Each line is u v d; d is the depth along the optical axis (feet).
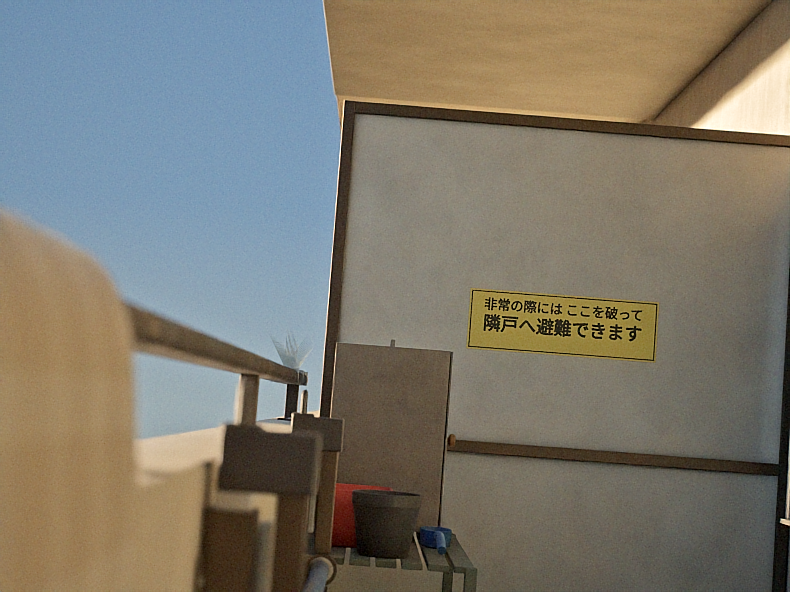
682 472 11.996
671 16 14.560
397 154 12.148
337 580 11.870
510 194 12.142
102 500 2.287
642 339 12.070
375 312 12.043
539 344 12.049
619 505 11.964
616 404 12.027
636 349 12.063
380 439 9.558
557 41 15.868
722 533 11.964
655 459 11.957
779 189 12.192
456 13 15.050
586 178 12.165
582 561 11.923
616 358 12.054
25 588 1.784
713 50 15.750
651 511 11.966
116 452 2.424
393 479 9.540
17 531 1.737
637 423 12.019
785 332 12.102
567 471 11.977
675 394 12.043
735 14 14.320
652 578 11.925
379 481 9.537
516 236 12.116
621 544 11.940
